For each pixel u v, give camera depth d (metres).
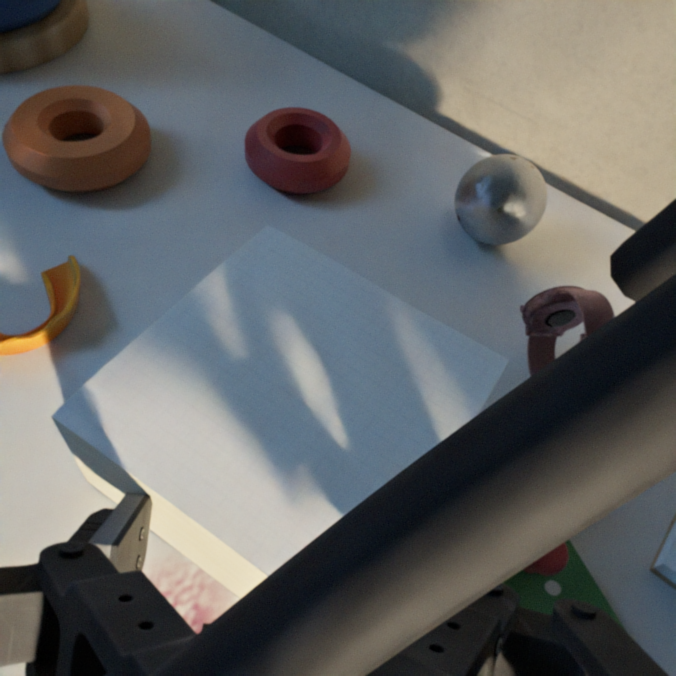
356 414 0.179
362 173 0.322
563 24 0.307
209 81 0.350
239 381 0.180
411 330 0.200
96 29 0.365
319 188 0.298
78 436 0.166
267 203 0.300
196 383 0.178
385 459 0.171
